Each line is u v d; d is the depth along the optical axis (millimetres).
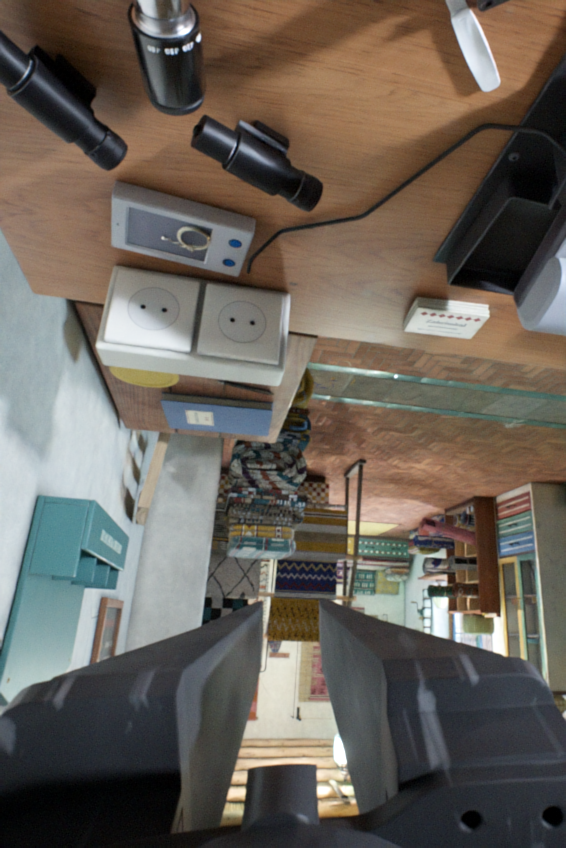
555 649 4596
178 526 2558
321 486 5153
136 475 2086
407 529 7948
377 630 121
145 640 2363
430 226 517
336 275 595
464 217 498
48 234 548
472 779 80
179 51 325
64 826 86
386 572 8731
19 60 338
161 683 91
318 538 4439
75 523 954
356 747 118
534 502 5037
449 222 511
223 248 530
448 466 4737
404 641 110
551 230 366
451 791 79
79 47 366
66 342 1023
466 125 412
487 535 5620
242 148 388
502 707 93
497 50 356
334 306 653
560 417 3542
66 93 360
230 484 2942
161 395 1374
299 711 8037
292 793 70
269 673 8140
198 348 569
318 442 4241
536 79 374
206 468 2679
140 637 2362
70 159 456
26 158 456
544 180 454
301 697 8121
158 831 84
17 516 874
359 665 113
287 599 4496
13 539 868
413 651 102
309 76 379
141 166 461
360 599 8807
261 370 590
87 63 375
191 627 2421
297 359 1155
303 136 427
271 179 407
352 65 370
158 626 2393
